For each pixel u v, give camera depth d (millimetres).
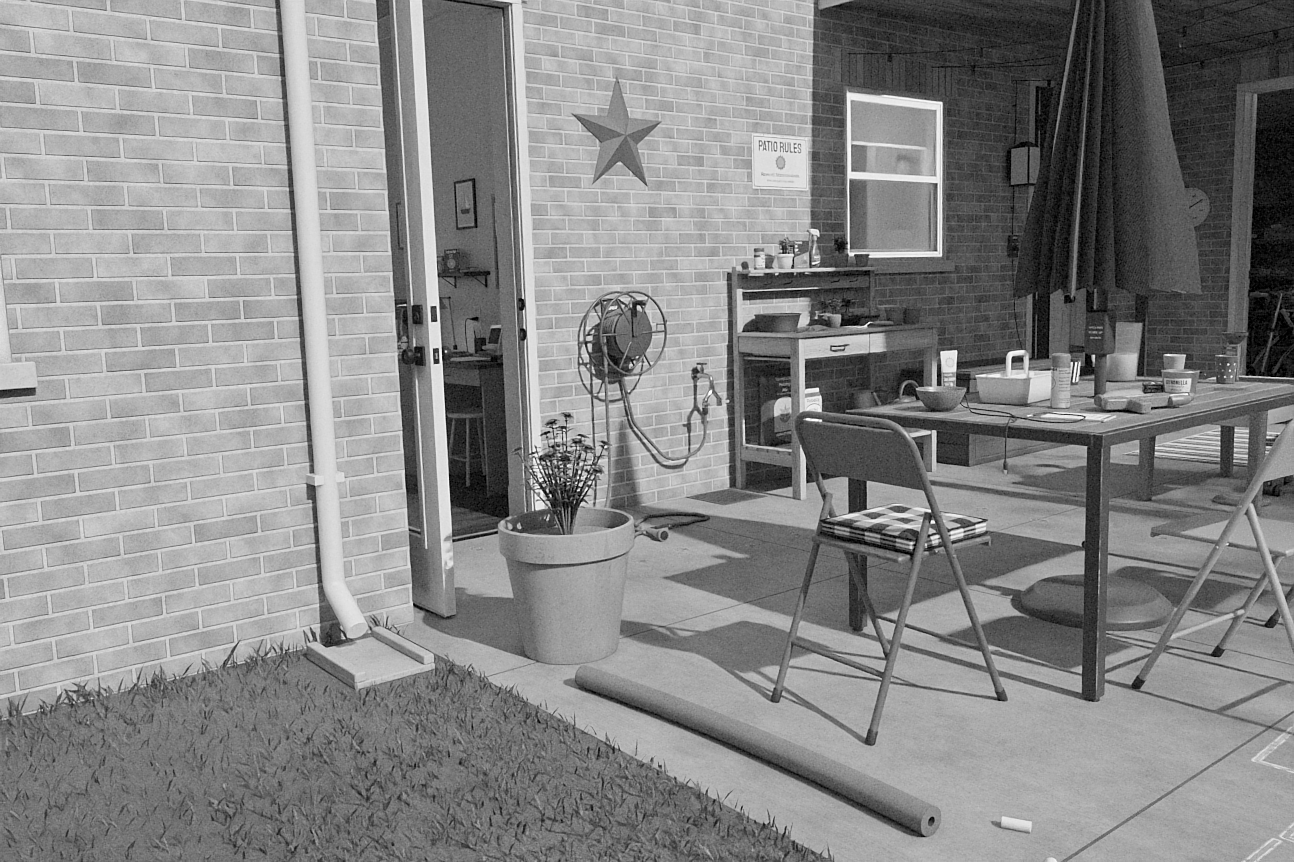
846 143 6504
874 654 3355
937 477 6241
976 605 3817
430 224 3673
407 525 3783
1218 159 8326
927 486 2698
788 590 4072
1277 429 7641
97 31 3053
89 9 3036
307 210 3391
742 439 6043
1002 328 7654
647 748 2729
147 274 3188
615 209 5461
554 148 5205
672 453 5832
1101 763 2567
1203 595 3850
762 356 5970
